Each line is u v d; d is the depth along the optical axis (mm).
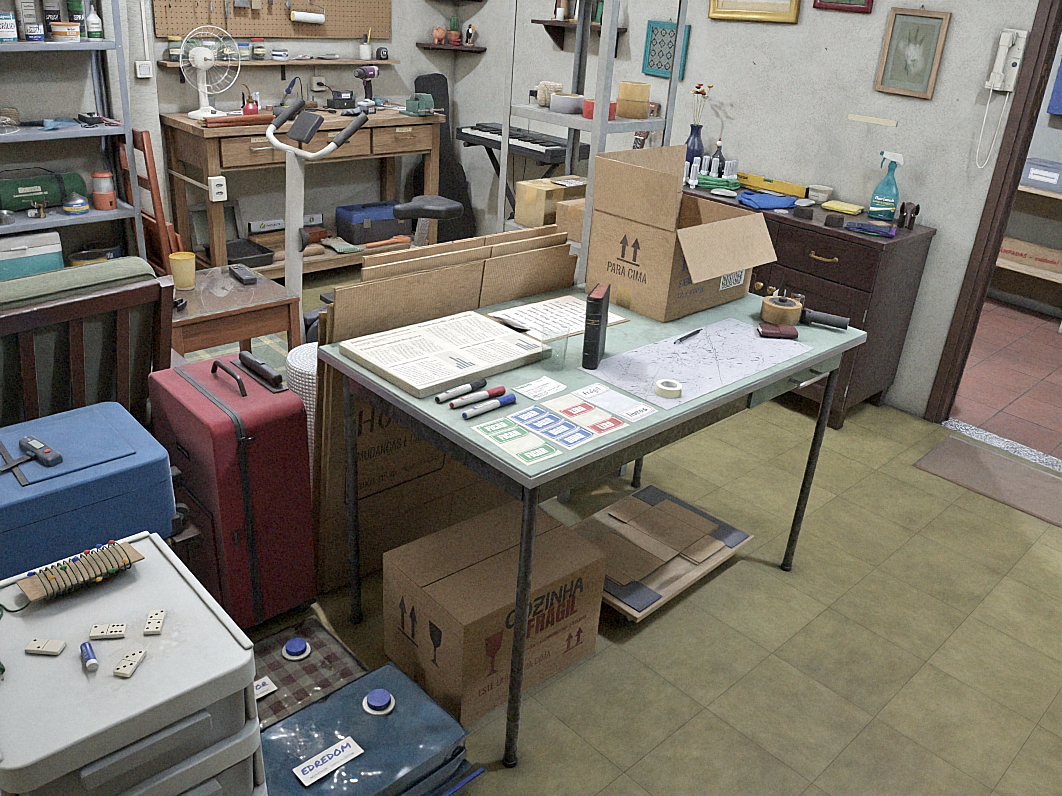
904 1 3277
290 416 1990
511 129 4790
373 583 2406
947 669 2242
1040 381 4169
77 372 2132
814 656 2259
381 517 2358
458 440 1608
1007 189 3189
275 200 4782
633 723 2007
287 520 2095
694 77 4064
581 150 4498
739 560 2633
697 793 1836
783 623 2374
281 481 2039
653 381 1874
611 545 2482
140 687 1109
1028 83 3029
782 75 3736
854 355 3323
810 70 3636
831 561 2660
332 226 5102
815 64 3612
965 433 3566
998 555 2750
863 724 2048
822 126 3665
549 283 2370
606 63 2255
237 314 2687
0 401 2050
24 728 1029
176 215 4353
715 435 3384
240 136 3987
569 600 2054
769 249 2365
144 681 1119
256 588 2101
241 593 2077
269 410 1960
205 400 1968
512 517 2205
